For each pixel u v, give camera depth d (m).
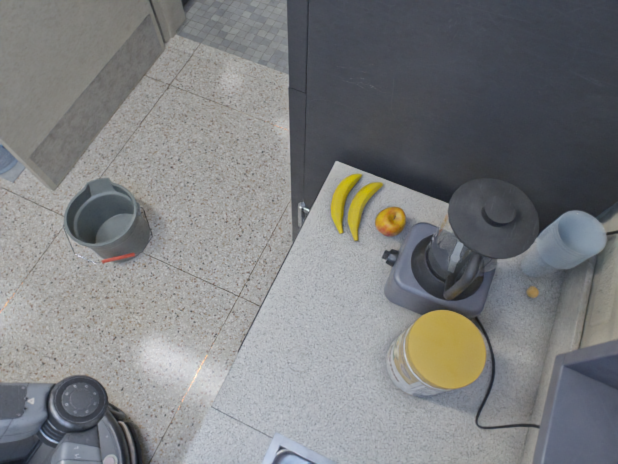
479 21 0.711
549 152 0.881
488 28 0.714
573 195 0.954
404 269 0.913
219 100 2.409
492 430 0.914
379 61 0.872
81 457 0.756
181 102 2.403
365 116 1.028
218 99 2.412
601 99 0.736
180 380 1.820
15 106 1.777
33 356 1.858
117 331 1.901
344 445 0.903
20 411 0.743
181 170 2.229
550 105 0.787
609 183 0.882
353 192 1.141
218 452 0.897
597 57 0.681
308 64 0.964
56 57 1.868
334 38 0.871
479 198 0.711
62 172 2.173
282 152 2.274
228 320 1.920
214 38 2.595
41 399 0.774
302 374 0.958
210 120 2.355
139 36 2.302
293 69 0.998
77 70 2.004
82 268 2.017
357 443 0.904
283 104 2.399
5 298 1.959
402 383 0.887
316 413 0.927
